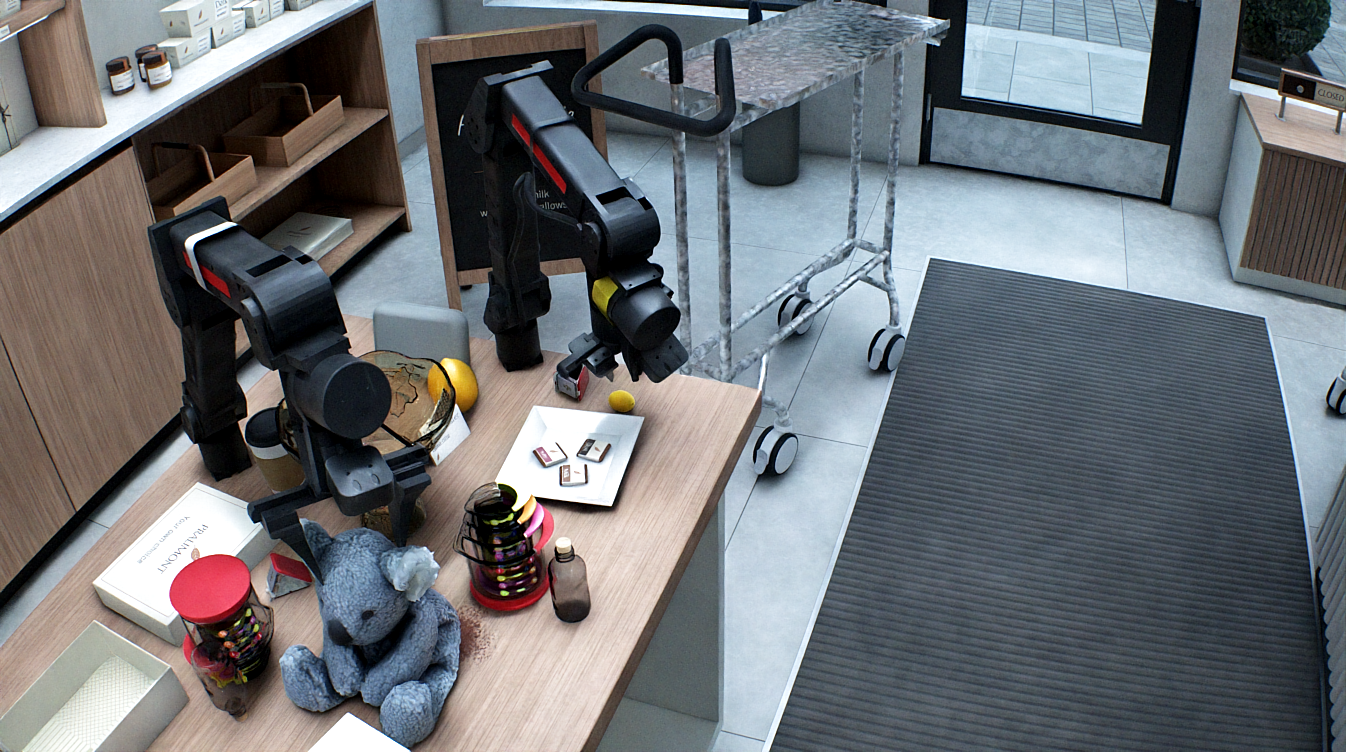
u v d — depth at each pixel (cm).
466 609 108.8
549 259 281.6
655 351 115.4
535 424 132.6
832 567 220.1
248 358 295.1
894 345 271.6
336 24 318.5
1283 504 223.6
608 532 117.8
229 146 297.7
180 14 256.5
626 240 106.4
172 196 282.5
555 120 112.4
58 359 217.4
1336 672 163.3
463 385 133.2
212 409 118.1
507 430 133.8
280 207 344.8
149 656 96.1
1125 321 293.2
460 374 133.1
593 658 102.8
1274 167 283.5
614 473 124.3
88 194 217.8
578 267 282.7
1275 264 300.5
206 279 90.5
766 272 323.3
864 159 391.3
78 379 224.7
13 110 226.6
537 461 127.9
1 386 201.0
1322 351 275.7
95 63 250.9
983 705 187.0
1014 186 369.8
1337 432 243.8
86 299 223.3
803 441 255.5
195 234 91.8
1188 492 230.8
